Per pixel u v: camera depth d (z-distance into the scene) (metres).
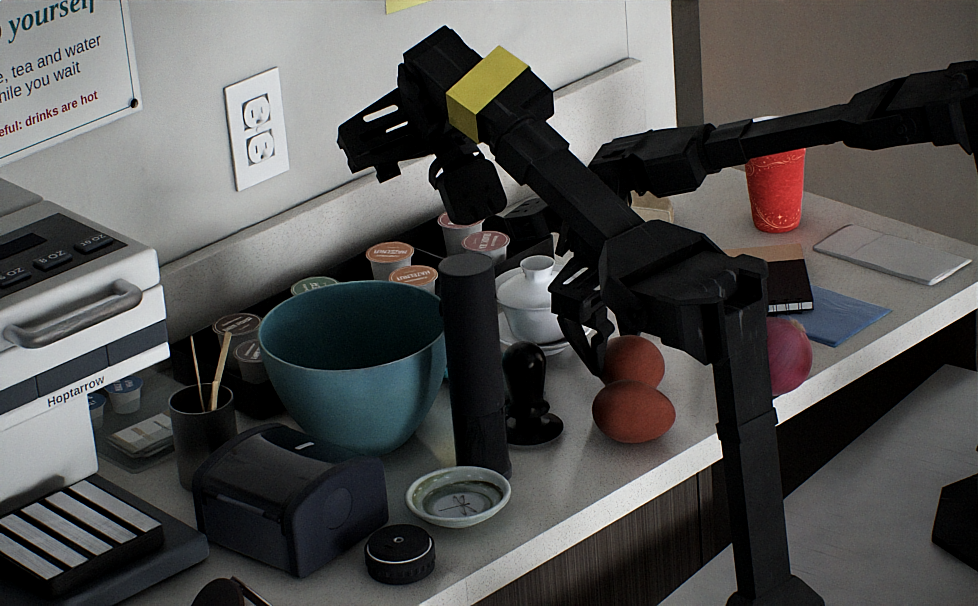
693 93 3.387
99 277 2.383
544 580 2.606
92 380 2.414
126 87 2.771
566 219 2.234
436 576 2.490
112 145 2.788
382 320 2.760
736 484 2.187
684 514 2.728
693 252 2.227
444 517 2.532
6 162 2.694
